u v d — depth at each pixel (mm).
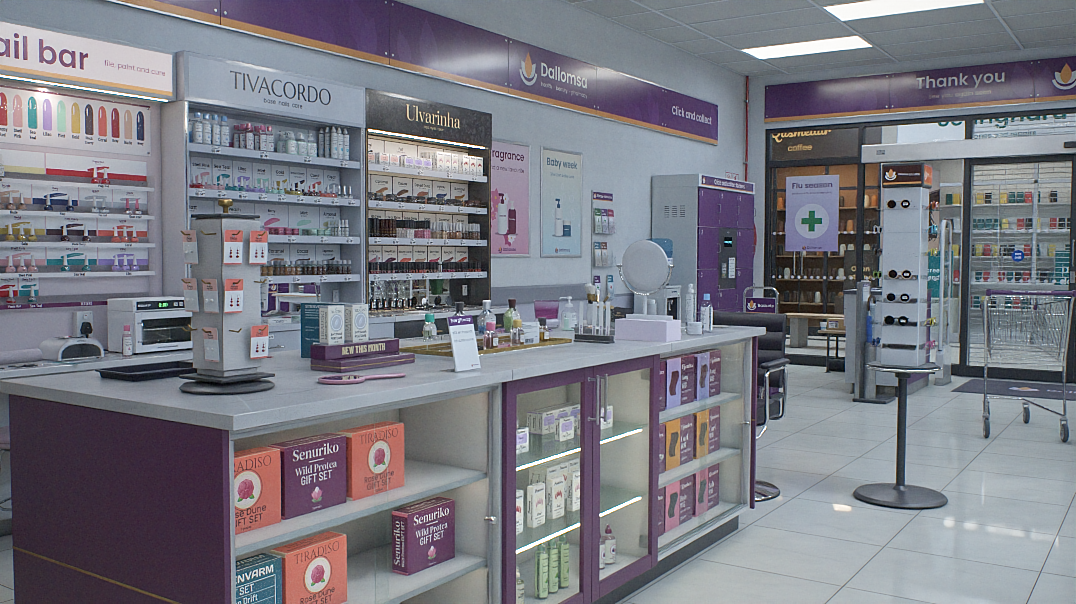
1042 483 5217
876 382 8509
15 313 4167
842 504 4780
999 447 6210
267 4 5284
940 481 5269
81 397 2180
